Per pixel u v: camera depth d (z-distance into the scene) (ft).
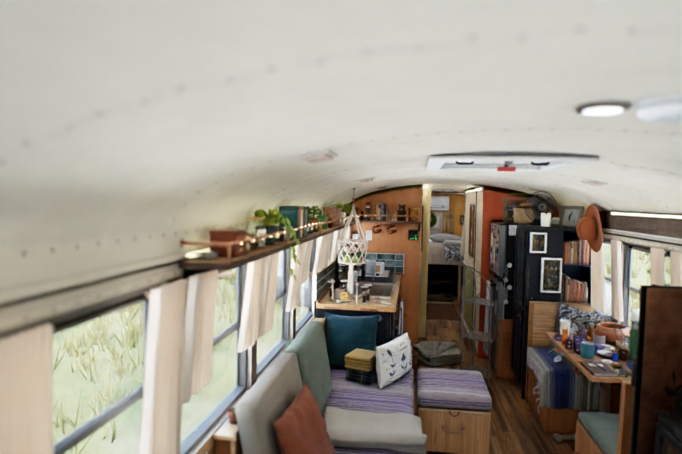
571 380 11.009
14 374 2.626
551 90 2.790
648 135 4.296
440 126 4.010
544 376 11.146
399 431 7.866
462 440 9.907
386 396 9.808
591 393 10.944
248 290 6.719
